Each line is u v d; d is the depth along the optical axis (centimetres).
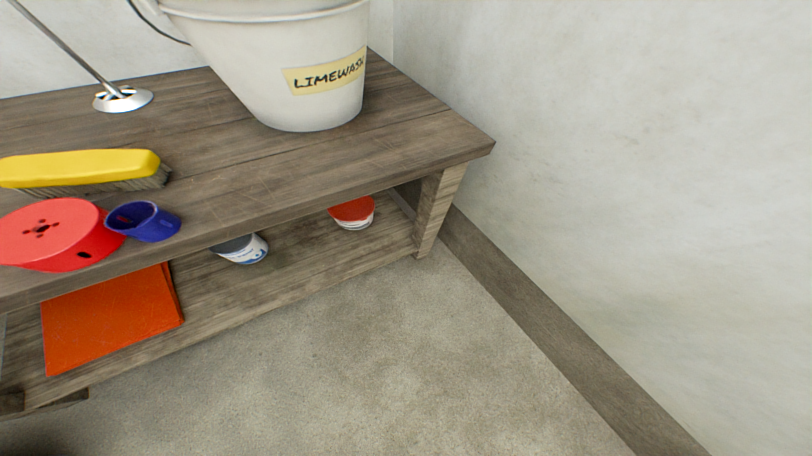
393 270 112.3
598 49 34.6
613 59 33.8
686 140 32.2
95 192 35.8
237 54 31.2
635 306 51.4
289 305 102.5
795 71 23.6
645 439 72.1
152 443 78.2
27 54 45.1
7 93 48.2
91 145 41.9
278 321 99.0
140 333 78.2
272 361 91.4
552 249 62.4
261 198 37.0
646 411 65.5
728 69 26.6
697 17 26.5
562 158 47.4
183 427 80.5
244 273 92.5
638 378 61.6
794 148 25.8
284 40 29.9
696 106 29.9
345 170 40.6
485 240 86.9
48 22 43.1
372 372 90.6
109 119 45.7
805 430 38.3
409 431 81.8
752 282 34.2
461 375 91.0
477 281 110.8
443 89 64.2
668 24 28.3
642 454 77.3
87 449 77.0
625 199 42.0
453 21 51.2
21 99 48.1
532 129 49.4
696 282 39.9
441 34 55.4
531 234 65.9
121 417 81.4
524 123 50.2
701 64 27.9
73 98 48.8
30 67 46.6
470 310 103.8
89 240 28.8
